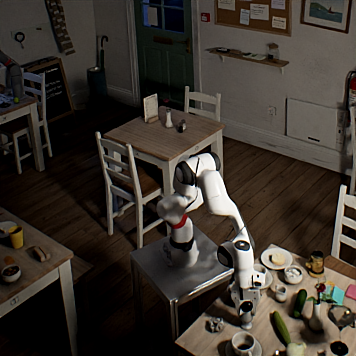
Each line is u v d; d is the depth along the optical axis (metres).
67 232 4.188
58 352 3.092
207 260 2.702
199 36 5.638
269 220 4.271
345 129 4.773
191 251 2.665
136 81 6.455
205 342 2.226
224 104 5.666
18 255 2.794
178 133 4.152
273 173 4.974
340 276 2.582
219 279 2.601
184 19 5.722
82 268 3.116
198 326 2.308
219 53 5.336
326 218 4.278
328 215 4.316
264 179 4.875
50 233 4.182
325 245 3.955
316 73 4.870
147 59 6.253
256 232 4.126
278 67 5.115
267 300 2.444
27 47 5.956
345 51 4.634
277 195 4.620
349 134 4.815
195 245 2.719
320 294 2.443
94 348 3.114
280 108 5.222
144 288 3.576
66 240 4.093
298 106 4.993
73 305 2.897
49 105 5.830
